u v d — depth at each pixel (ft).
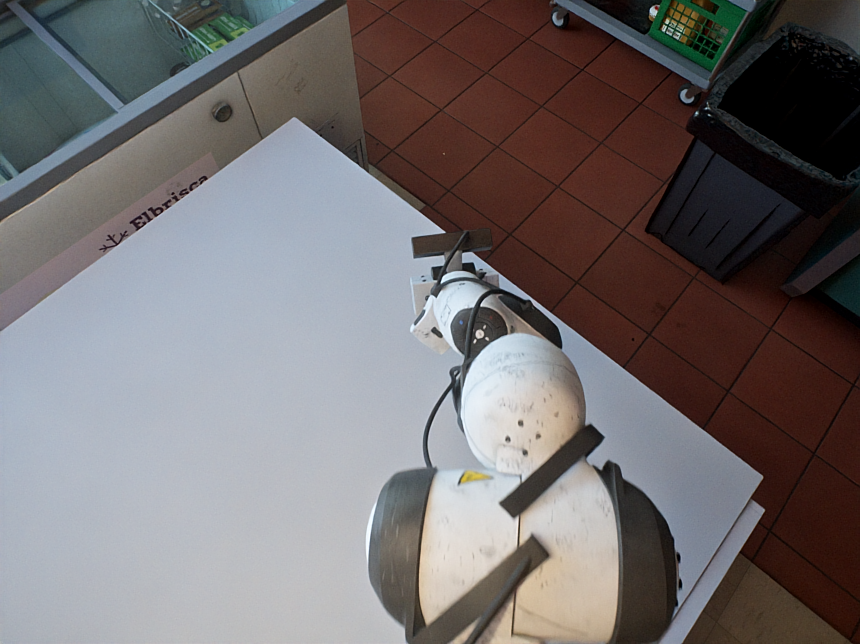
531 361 1.401
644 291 6.391
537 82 7.865
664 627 1.097
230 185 4.121
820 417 5.741
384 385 3.442
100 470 3.212
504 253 6.614
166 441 3.287
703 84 7.169
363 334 3.592
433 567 1.145
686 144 7.366
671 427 3.326
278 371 3.481
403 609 1.171
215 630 2.857
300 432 3.313
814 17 7.148
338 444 3.282
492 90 7.795
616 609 1.089
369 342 3.568
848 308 5.750
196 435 3.303
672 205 6.130
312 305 3.684
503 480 1.248
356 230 3.945
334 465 3.228
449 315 2.219
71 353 3.532
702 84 7.179
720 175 5.380
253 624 2.870
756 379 5.924
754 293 6.382
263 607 2.905
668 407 3.380
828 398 5.831
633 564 1.090
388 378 3.462
